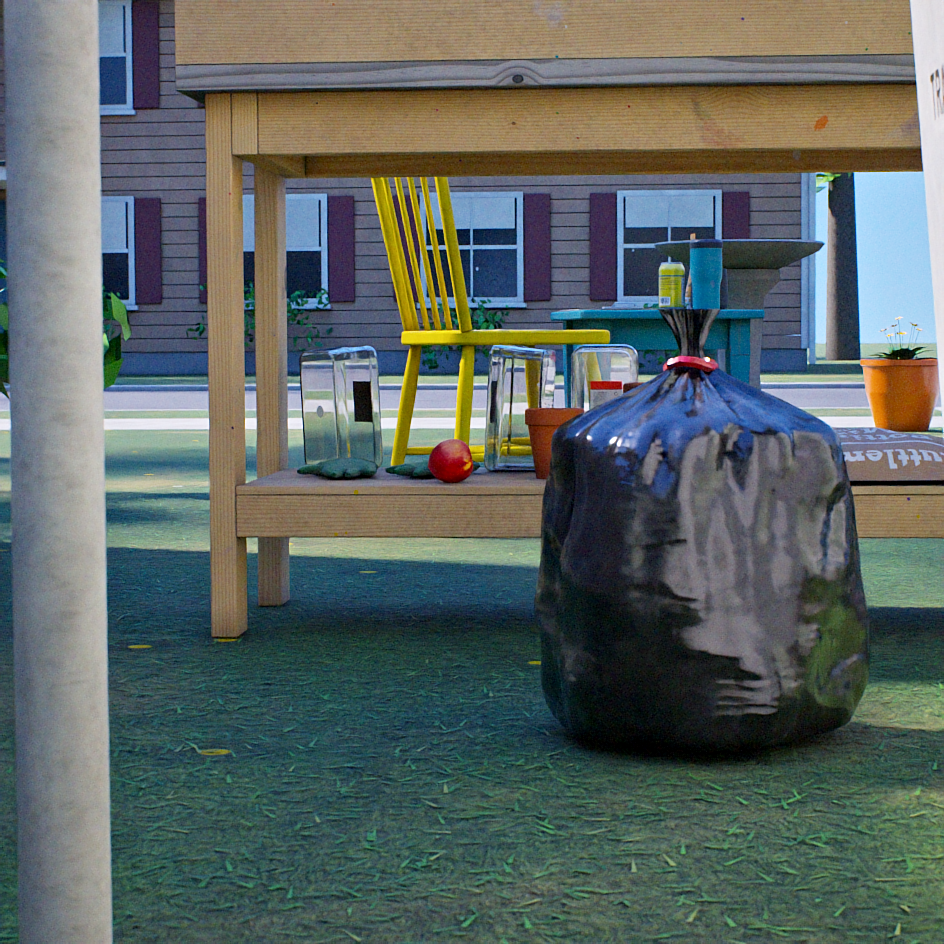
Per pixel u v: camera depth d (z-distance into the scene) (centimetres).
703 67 313.9
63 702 131.4
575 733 236.3
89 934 132.8
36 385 130.3
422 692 274.0
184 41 319.4
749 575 227.2
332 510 325.4
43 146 129.4
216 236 324.2
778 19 312.7
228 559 326.8
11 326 131.3
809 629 230.0
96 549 132.3
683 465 226.3
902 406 1033.5
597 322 550.5
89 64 130.6
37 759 131.7
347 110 321.7
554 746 238.3
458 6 316.1
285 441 370.7
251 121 322.9
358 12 317.3
